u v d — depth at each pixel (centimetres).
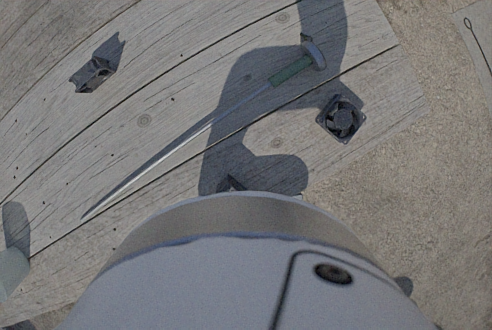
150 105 45.2
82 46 43.0
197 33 43.2
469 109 126.1
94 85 42.4
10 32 41.7
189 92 44.9
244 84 44.8
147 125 45.7
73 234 49.2
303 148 46.6
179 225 5.0
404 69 44.2
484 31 116.5
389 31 43.0
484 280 148.9
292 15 42.7
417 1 115.8
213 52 43.8
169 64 44.0
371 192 133.7
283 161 47.0
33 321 151.3
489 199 136.3
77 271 50.8
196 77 44.5
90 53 43.3
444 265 143.6
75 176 47.2
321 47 43.7
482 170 132.7
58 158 46.5
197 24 42.9
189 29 43.0
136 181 47.4
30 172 47.0
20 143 45.9
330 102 44.3
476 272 146.7
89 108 45.1
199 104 45.2
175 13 42.5
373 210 135.4
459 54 120.5
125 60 43.8
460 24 116.6
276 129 46.0
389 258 140.9
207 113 45.5
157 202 48.1
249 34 43.3
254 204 5.7
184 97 45.0
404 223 137.2
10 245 50.1
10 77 43.5
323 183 132.5
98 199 47.9
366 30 43.0
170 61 44.0
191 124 45.8
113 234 49.2
